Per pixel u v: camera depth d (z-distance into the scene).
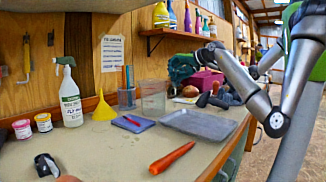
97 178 0.307
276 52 0.706
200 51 0.575
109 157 0.394
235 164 0.530
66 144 0.438
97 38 0.736
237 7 3.105
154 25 0.871
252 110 0.399
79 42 0.668
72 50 0.648
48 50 0.560
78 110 0.571
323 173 1.037
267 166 1.290
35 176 0.266
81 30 0.664
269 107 0.354
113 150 0.428
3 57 0.411
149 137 0.505
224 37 2.001
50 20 0.535
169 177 0.320
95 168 0.343
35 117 0.480
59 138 0.470
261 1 3.149
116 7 0.665
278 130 0.317
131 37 0.892
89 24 0.689
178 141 0.474
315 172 1.055
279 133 0.318
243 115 0.637
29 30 0.470
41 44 0.528
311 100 0.445
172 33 0.888
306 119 0.464
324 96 3.514
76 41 0.656
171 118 0.644
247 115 0.632
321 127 1.811
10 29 0.414
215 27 1.412
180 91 1.047
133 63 0.928
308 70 0.290
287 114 0.310
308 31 0.282
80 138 0.486
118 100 0.776
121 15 0.817
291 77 0.317
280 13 3.860
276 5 3.320
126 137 0.506
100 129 0.560
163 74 1.139
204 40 1.313
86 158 0.380
